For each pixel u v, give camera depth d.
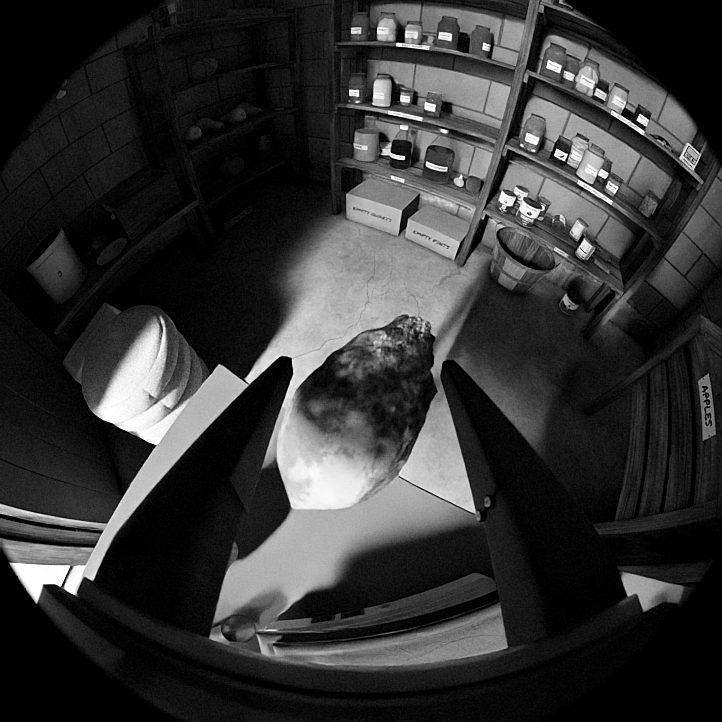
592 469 0.961
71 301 0.853
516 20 0.486
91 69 0.397
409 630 0.106
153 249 1.166
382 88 0.950
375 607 0.141
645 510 0.450
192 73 0.821
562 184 1.059
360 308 1.346
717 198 0.426
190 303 1.345
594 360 1.254
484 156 1.204
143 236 1.054
